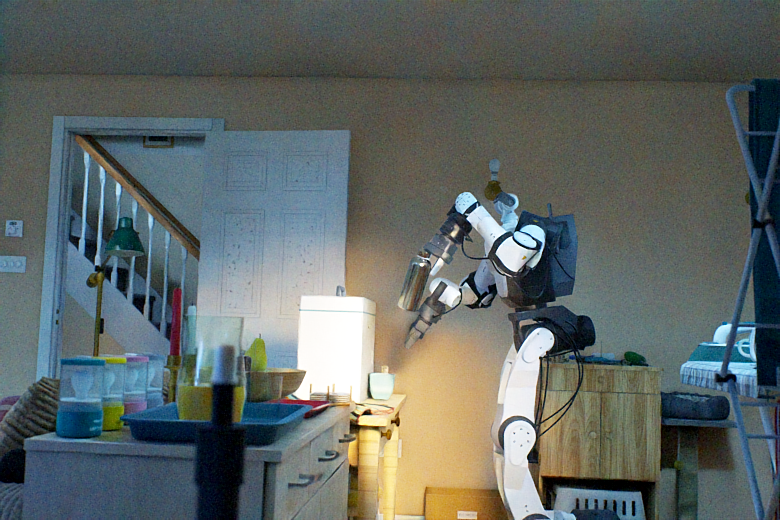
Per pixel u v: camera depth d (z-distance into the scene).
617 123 4.603
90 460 1.431
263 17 3.864
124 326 5.986
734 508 4.400
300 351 2.952
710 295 4.495
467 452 4.520
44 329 4.723
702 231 4.524
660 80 4.588
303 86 4.745
